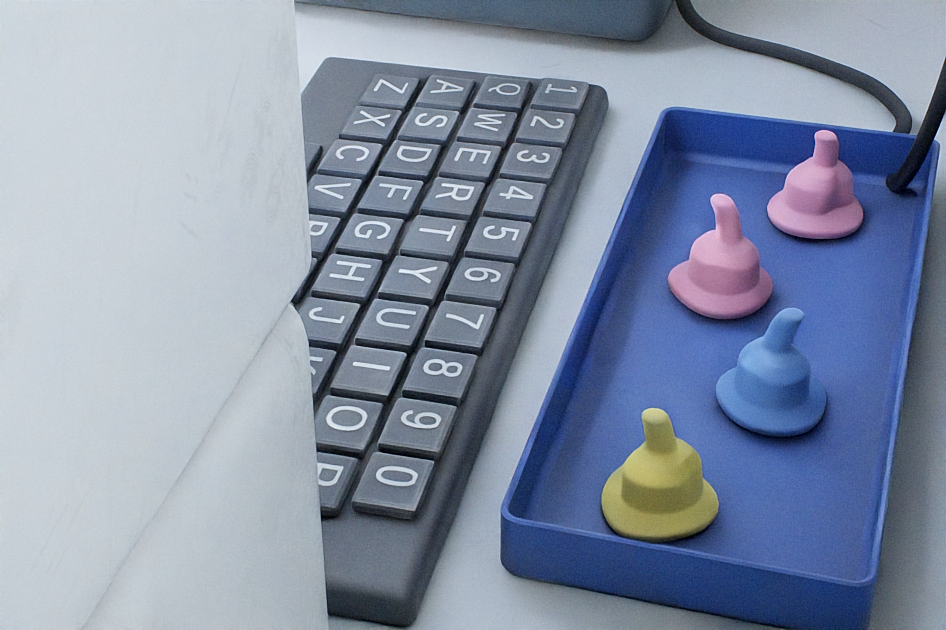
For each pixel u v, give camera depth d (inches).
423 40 30.21
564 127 26.41
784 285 23.99
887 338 22.98
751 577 18.59
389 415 21.24
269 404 13.95
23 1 9.24
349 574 19.06
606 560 19.05
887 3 30.98
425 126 26.51
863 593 18.33
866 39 29.91
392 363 21.78
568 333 23.32
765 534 20.03
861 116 27.82
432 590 19.51
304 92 27.83
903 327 23.08
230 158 12.33
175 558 12.54
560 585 19.54
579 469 20.99
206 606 13.27
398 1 29.98
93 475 10.97
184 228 11.74
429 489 20.15
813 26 30.34
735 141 26.41
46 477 10.35
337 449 20.56
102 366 10.84
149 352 11.50
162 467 12.01
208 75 11.73
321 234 24.16
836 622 18.60
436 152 25.90
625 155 27.00
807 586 18.44
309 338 22.25
